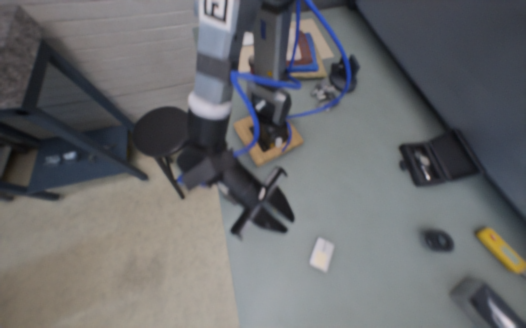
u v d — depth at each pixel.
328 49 0.762
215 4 0.193
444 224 0.495
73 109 1.292
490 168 0.529
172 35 1.043
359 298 0.426
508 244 0.480
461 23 0.513
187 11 0.965
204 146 0.291
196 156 0.285
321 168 0.553
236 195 0.334
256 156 0.545
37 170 1.200
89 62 1.063
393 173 0.550
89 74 1.118
